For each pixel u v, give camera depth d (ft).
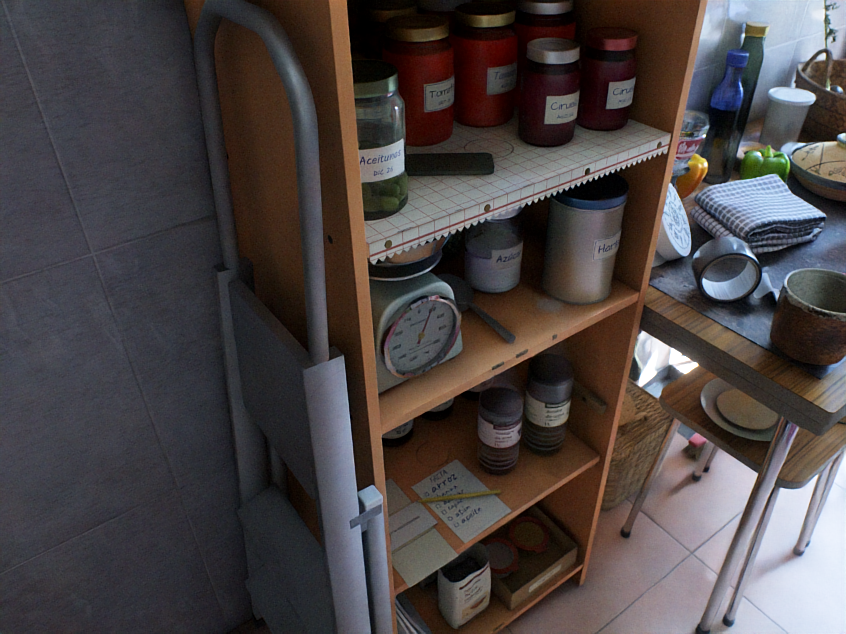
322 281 2.150
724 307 3.429
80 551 3.582
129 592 3.936
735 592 4.497
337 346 2.572
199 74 2.379
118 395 3.268
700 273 3.363
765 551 5.114
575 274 3.198
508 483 3.948
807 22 5.349
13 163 2.527
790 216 3.748
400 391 2.816
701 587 4.885
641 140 2.822
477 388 4.425
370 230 2.242
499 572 4.573
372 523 2.801
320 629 3.190
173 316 3.241
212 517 4.047
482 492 3.866
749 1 4.762
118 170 2.766
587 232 3.057
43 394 3.037
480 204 2.391
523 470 4.025
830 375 3.012
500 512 3.780
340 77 1.825
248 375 2.976
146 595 4.031
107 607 3.890
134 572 3.884
